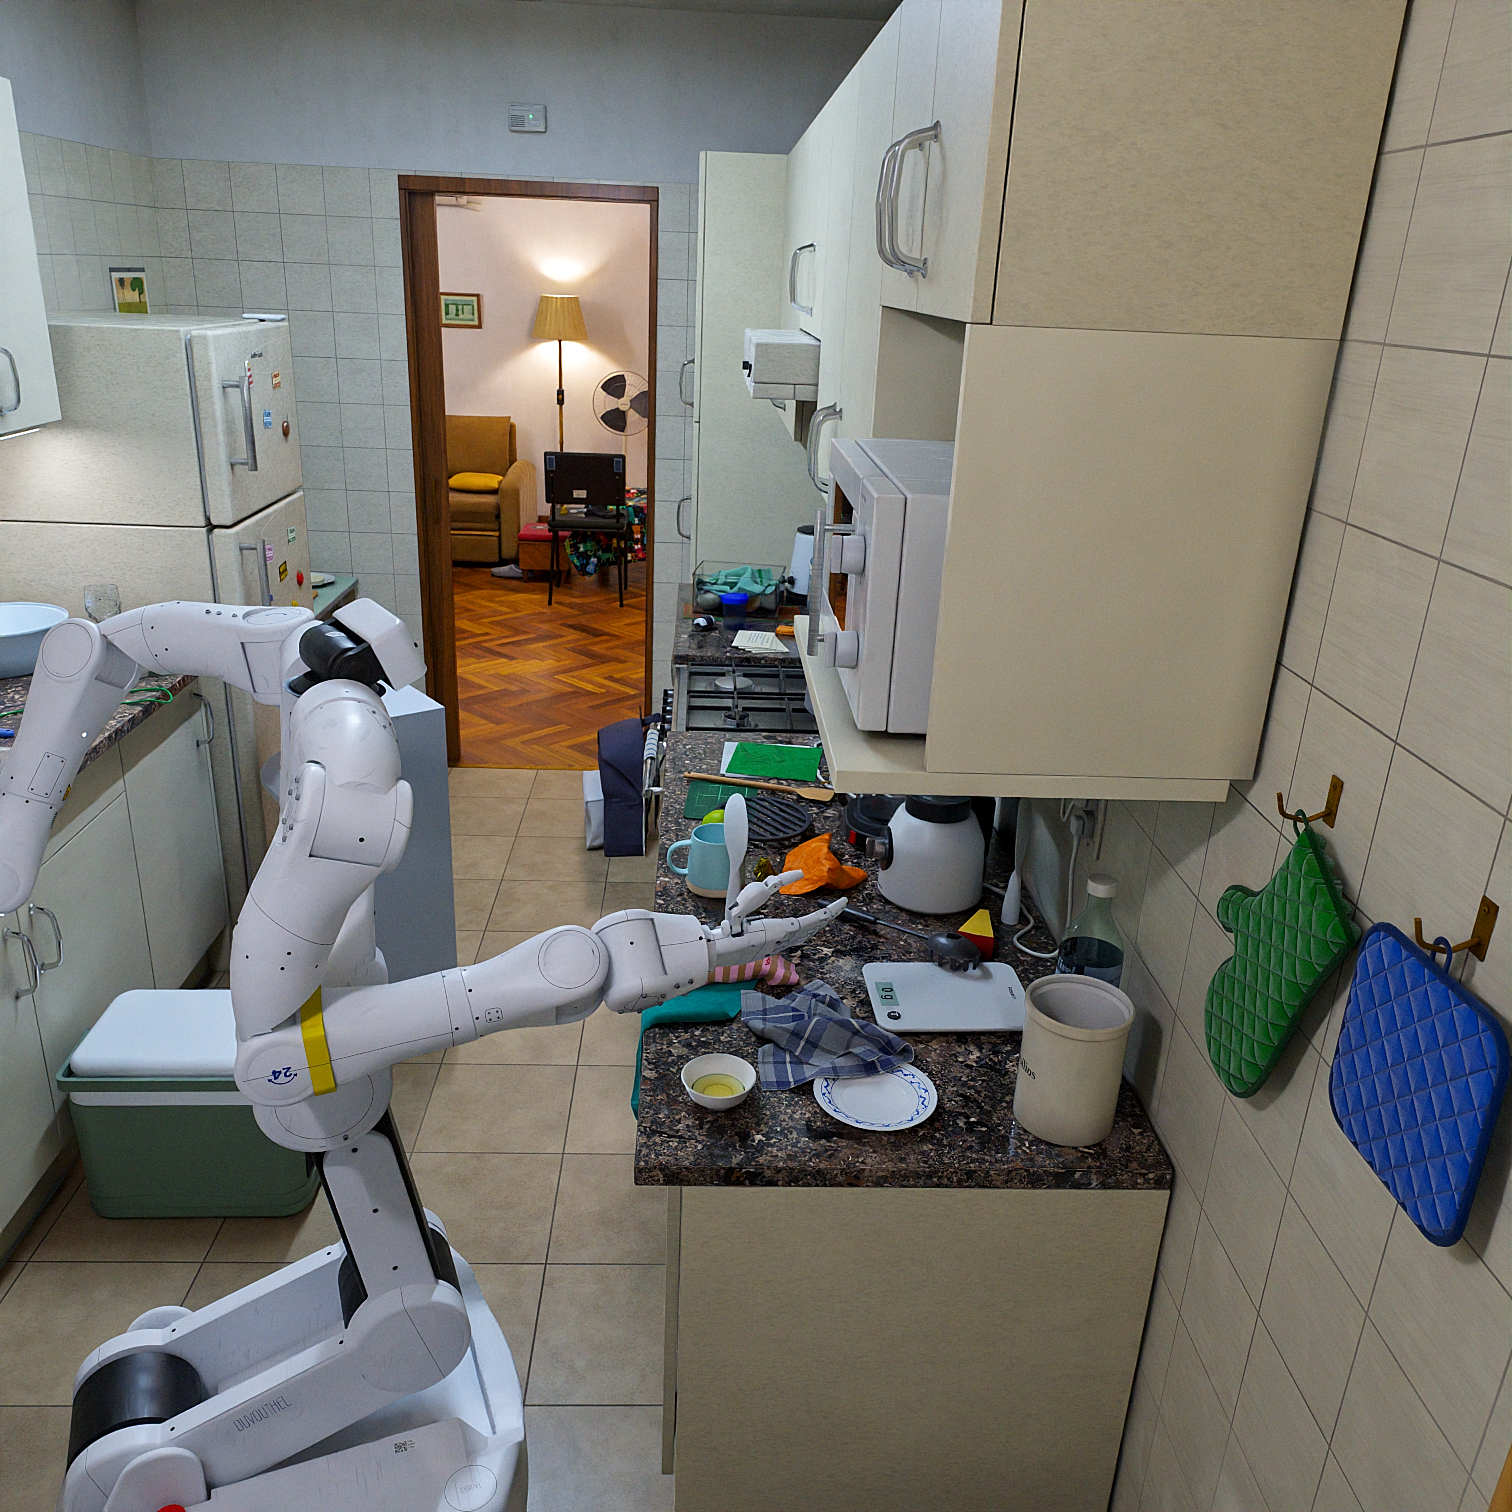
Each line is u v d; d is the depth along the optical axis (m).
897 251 1.298
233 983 1.221
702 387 3.796
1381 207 1.060
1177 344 1.103
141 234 3.999
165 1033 2.482
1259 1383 1.228
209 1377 1.729
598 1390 2.193
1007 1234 1.454
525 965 1.319
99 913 2.626
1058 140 1.041
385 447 4.424
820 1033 1.611
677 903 1.980
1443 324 0.967
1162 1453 1.467
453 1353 1.668
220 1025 2.515
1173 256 1.077
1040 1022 1.427
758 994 1.721
